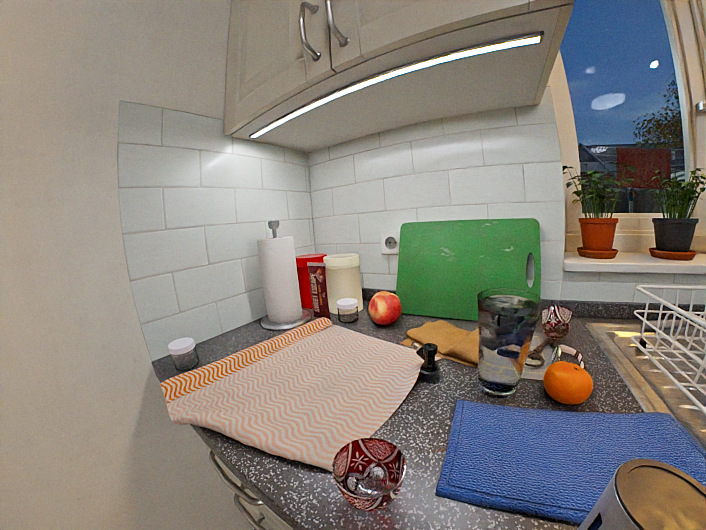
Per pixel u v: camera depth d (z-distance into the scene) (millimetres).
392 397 317
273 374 394
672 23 283
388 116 567
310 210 873
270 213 718
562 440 179
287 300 610
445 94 443
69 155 269
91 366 305
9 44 154
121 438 326
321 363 429
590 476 130
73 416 261
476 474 172
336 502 166
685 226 307
